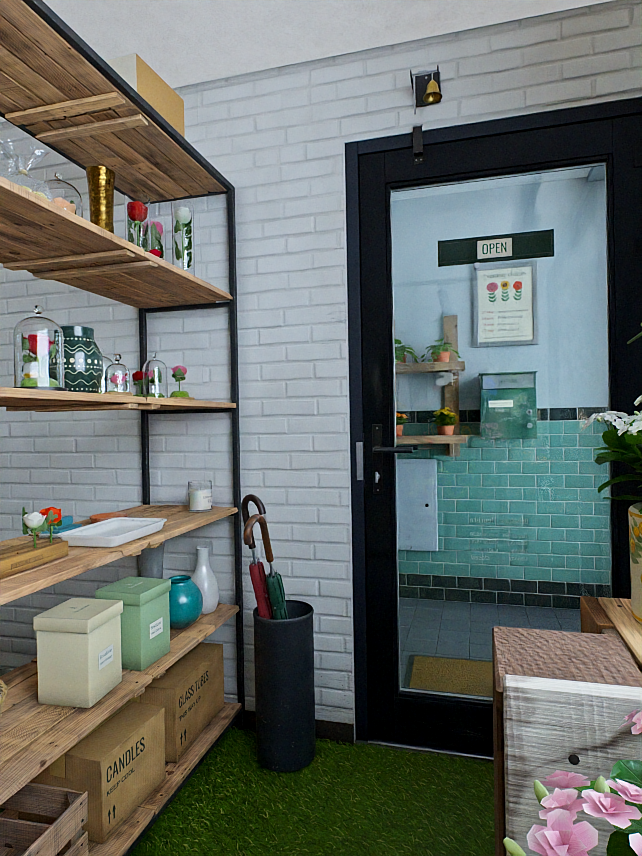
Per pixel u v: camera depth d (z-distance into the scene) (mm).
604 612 654
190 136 2030
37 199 1070
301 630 1739
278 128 1942
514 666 331
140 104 1417
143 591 1461
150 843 1438
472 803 1578
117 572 2134
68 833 1183
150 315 2083
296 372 1931
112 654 1350
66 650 1268
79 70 1274
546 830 148
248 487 1988
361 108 1860
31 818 1375
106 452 2142
